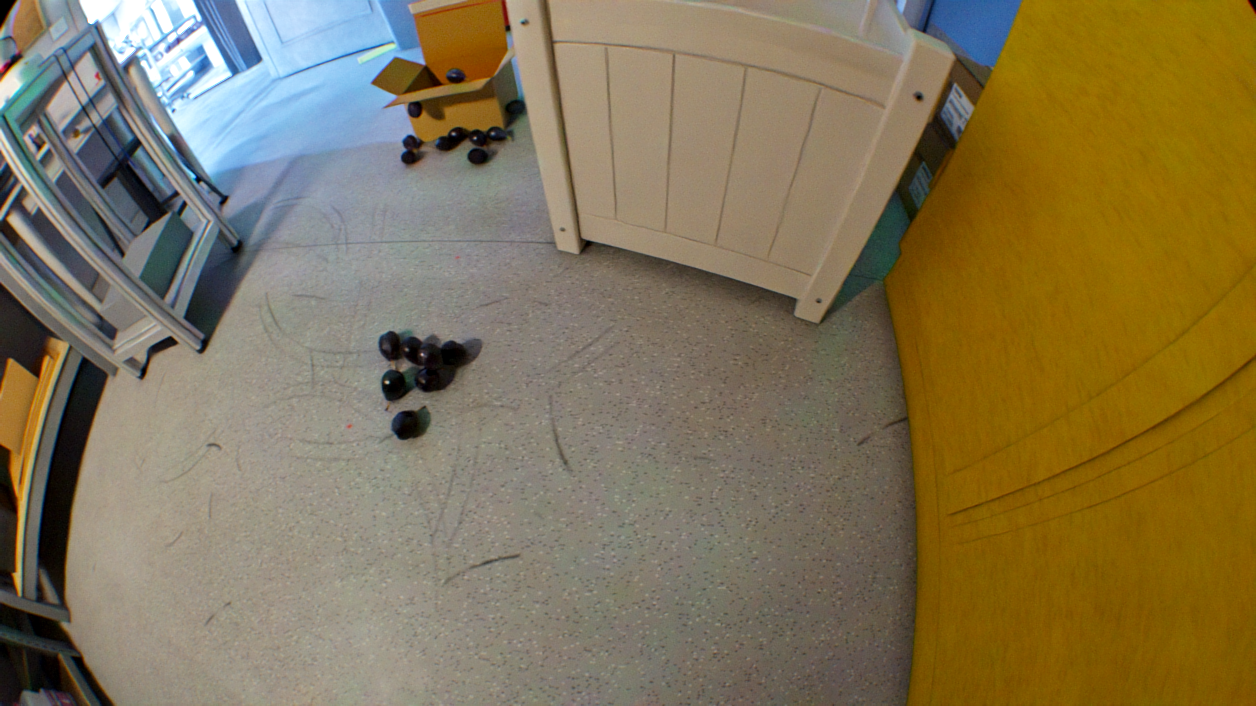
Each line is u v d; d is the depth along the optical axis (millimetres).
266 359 722
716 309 742
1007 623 297
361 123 1126
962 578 401
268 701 423
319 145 1095
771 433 641
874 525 569
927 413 585
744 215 599
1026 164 324
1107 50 146
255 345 739
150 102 627
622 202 663
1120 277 210
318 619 506
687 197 608
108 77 268
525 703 472
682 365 695
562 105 527
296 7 1200
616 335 722
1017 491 340
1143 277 181
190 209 1058
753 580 546
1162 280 158
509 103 990
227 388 693
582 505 600
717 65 409
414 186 930
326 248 854
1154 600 123
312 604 516
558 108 528
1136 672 109
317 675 462
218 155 1239
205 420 658
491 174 929
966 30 892
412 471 621
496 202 881
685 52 407
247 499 588
